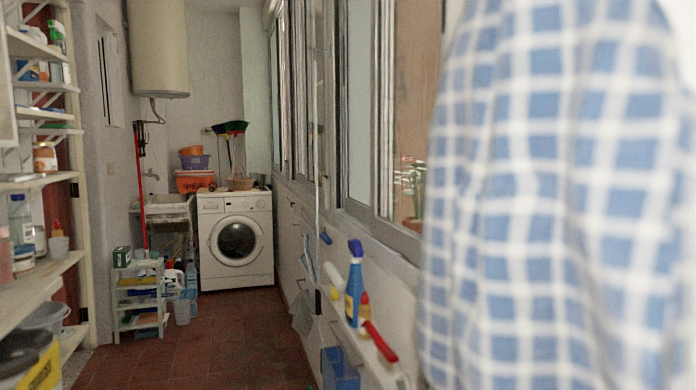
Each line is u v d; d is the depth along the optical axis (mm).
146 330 3042
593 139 421
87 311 2779
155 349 2774
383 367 1072
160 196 4157
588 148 424
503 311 499
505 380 503
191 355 2689
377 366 1081
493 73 541
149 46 3486
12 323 1014
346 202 1720
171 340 2892
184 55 3665
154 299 2911
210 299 3612
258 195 3720
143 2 3447
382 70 1247
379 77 1244
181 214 3527
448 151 629
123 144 3349
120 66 3377
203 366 2558
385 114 1264
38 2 2588
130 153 3570
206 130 4311
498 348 500
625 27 403
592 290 444
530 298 492
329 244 1705
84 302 2770
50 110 1558
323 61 1773
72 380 2446
